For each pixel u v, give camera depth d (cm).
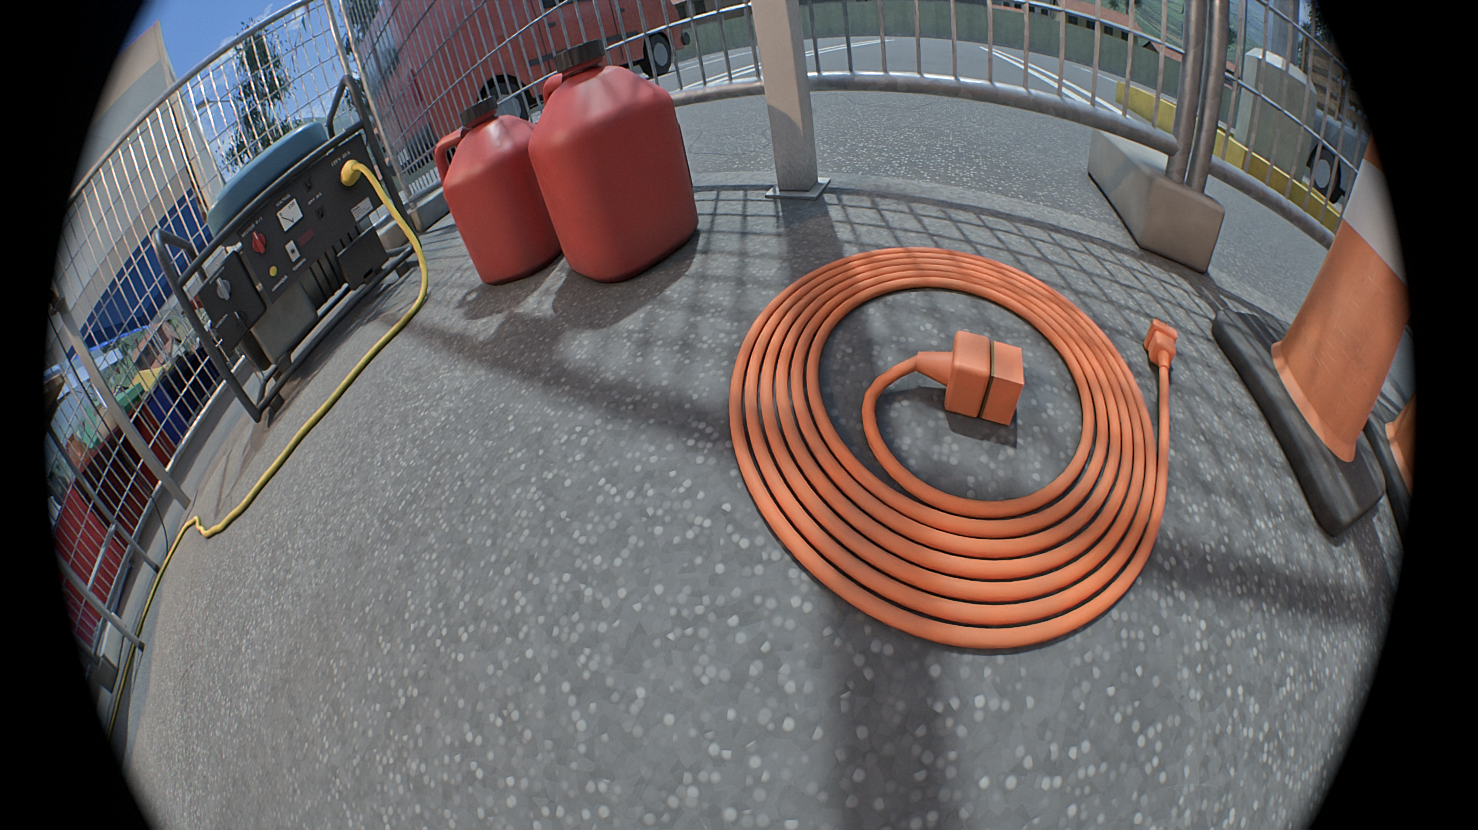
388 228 123.0
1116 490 17.5
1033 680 13.9
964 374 23.0
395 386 45.7
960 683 15.1
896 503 21.5
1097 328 26.2
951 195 48.7
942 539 19.3
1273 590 8.2
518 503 27.7
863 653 17.4
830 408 28.0
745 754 15.4
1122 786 8.4
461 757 15.7
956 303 32.9
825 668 17.4
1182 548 14.0
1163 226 30.2
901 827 11.6
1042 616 15.2
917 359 26.0
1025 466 21.4
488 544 25.6
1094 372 23.9
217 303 40.4
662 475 27.0
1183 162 24.4
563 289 49.7
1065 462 20.7
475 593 23.1
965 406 24.4
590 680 18.7
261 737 13.3
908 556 19.4
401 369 48.6
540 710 17.7
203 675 15.5
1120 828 7.1
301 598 23.9
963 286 33.3
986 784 11.6
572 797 14.5
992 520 19.3
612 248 43.0
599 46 35.1
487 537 26.1
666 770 15.3
